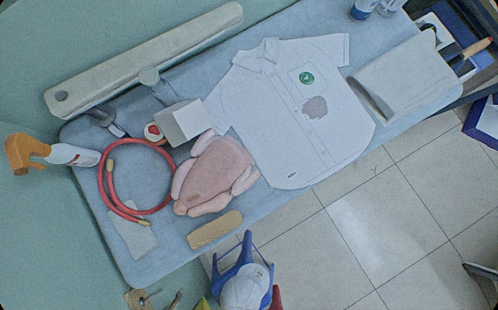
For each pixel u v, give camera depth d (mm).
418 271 1367
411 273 1365
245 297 844
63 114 511
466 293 1344
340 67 682
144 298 658
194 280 1062
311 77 673
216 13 543
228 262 1380
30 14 390
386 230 1407
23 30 406
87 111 577
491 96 1468
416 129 1513
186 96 668
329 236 1402
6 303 358
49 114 623
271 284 1063
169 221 610
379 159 1481
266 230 1410
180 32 535
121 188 625
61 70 522
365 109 660
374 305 1337
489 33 909
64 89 513
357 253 1385
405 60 667
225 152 530
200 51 722
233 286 878
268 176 626
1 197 457
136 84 701
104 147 644
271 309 1149
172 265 592
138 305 621
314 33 701
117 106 664
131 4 470
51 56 480
